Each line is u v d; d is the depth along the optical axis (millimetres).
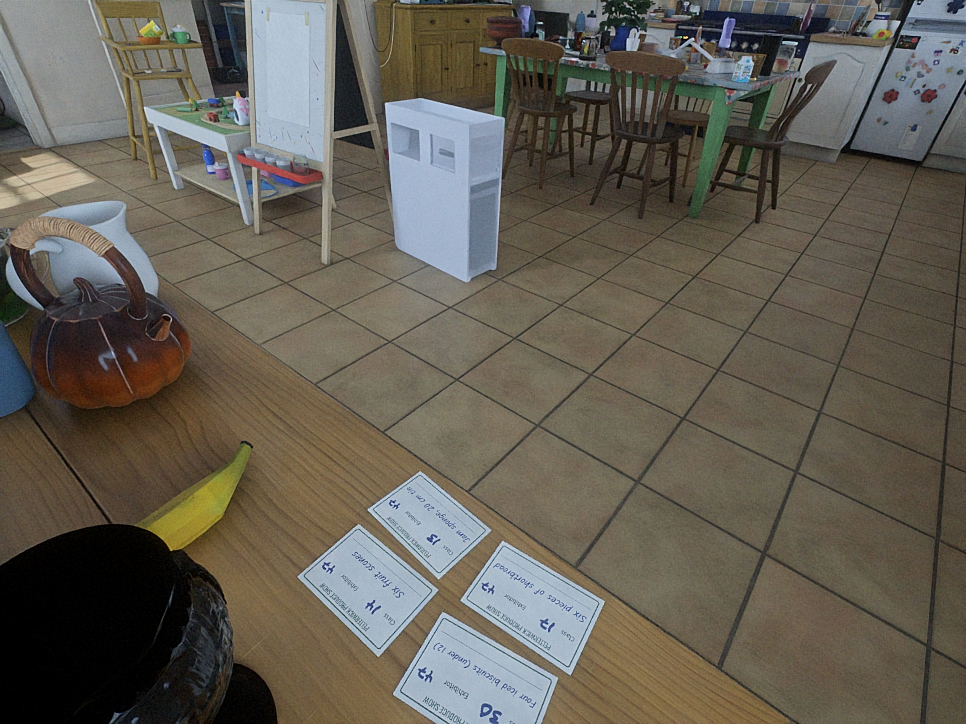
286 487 451
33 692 239
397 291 2258
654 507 1369
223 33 6677
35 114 3659
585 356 1916
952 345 2083
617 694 329
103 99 3940
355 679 330
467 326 2051
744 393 1776
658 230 2953
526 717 316
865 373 1899
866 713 993
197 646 218
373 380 1754
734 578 1212
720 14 4774
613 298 2284
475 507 442
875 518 1369
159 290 716
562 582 388
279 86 2271
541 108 3365
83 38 3711
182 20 4040
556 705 322
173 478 454
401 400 1676
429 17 4605
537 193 3394
